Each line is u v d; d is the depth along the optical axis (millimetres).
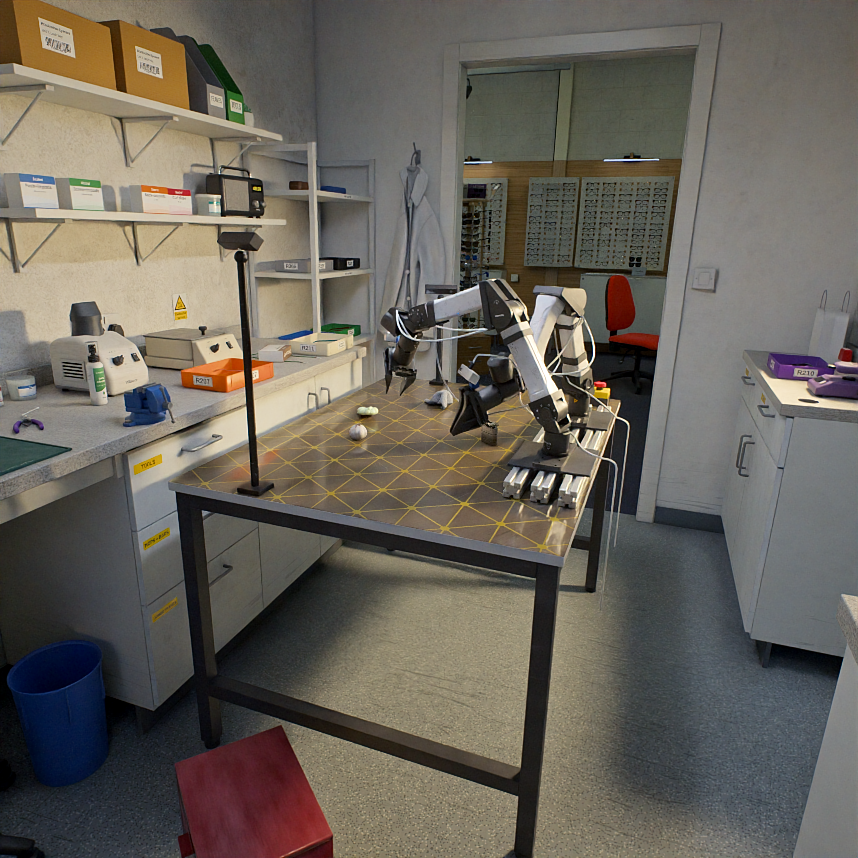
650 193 7032
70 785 1613
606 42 2665
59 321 1947
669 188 6956
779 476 1931
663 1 2571
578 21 2691
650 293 7143
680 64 6727
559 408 1533
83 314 1784
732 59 2545
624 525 3127
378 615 2353
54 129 1856
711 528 3069
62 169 1896
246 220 2370
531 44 2763
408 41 2945
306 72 3058
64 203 1750
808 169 2558
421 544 1307
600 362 7149
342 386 2531
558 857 1452
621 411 5164
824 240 2605
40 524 1679
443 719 1857
